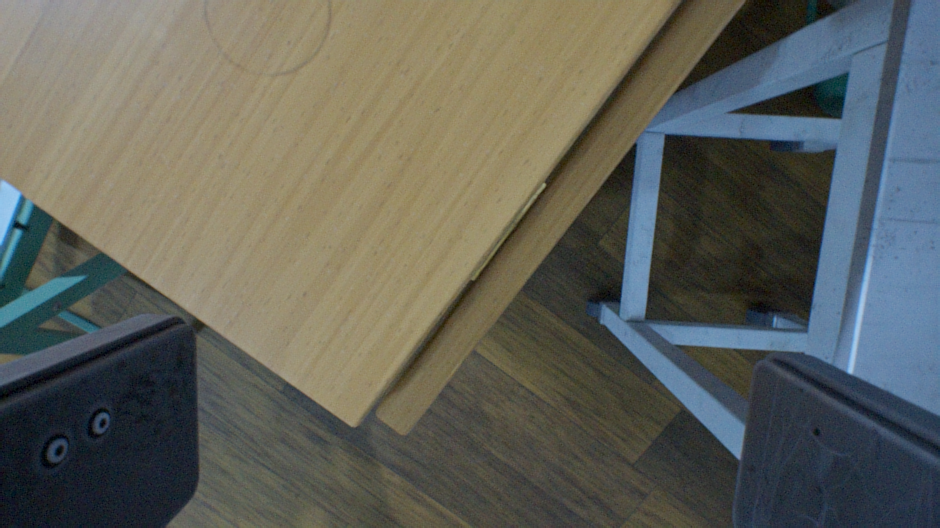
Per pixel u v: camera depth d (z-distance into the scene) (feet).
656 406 3.319
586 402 3.328
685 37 0.792
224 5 0.724
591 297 3.226
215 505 3.510
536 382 3.317
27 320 1.745
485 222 0.759
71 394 0.187
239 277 0.781
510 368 3.309
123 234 0.777
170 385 0.250
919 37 0.938
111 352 0.215
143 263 0.782
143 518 0.235
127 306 3.321
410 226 0.763
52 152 0.761
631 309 2.548
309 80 0.736
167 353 0.246
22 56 0.742
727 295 3.200
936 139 0.963
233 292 0.785
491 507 3.455
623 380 3.299
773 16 2.956
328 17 0.723
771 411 0.247
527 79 0.727
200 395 3.395
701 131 2.414
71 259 3.284
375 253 0.770
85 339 0.217
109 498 0.211
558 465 3.397
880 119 0.992
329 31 0.725
